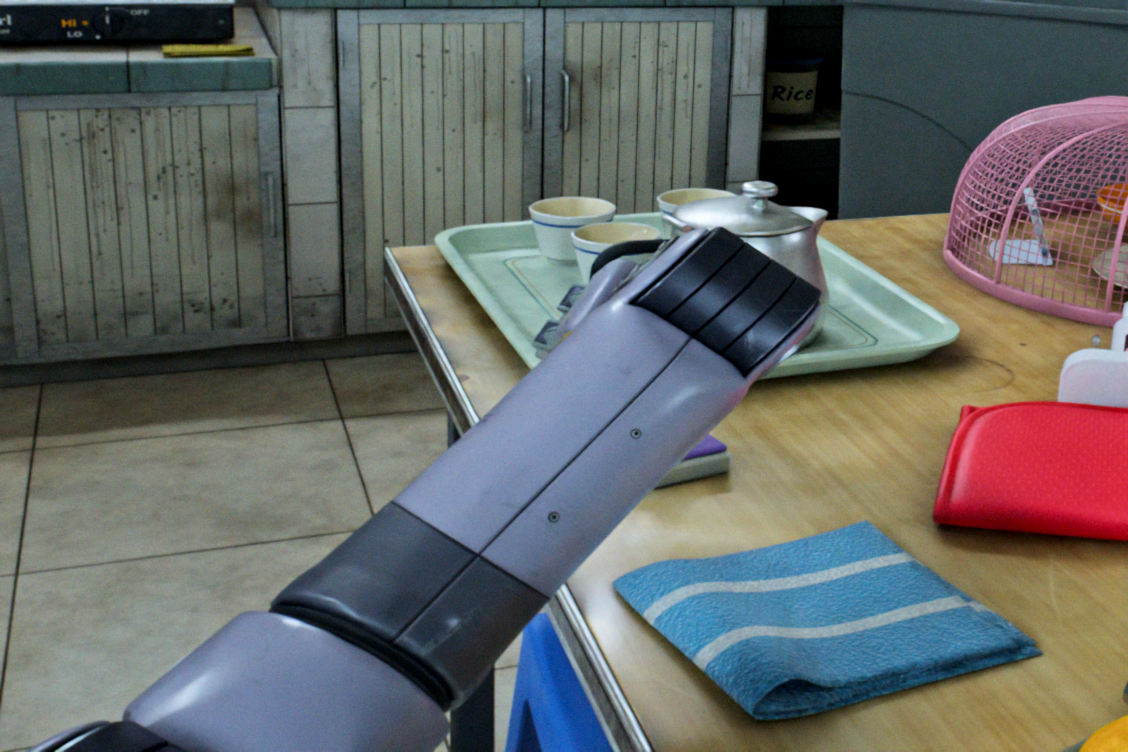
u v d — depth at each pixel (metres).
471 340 1.093
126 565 1.990
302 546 2.061
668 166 2.810
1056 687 0.704
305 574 0.518
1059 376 1.084
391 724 0.476
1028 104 2.282
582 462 0.558
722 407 0.611
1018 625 0.755
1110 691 0.703
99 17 2.449
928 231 1.425
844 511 0.865
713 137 2.822
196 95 2.463
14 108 2.371
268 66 2.472
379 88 2.569
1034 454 0.893
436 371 1.079
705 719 0.666
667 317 0.625
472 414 0.970
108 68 2.382
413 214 2.657
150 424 2.410
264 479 2.246
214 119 2.491
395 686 0.481
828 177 3.564
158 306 2.548
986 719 0.677
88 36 2.466
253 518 2.130
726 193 1.333
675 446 0.590
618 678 0.693
